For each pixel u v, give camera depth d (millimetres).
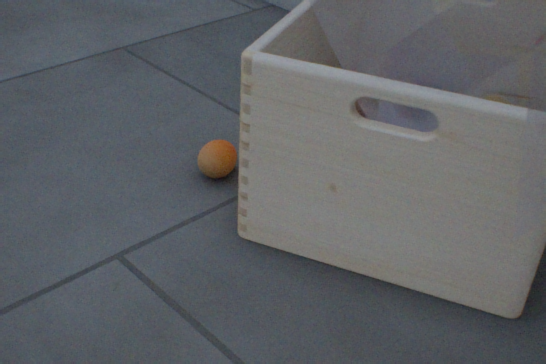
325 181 658
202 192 810
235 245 731
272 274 696
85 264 696
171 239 735
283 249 725
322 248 703
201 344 614
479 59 931
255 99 642
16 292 659
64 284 671
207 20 1266
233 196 806
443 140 587
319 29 789
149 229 748
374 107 924
